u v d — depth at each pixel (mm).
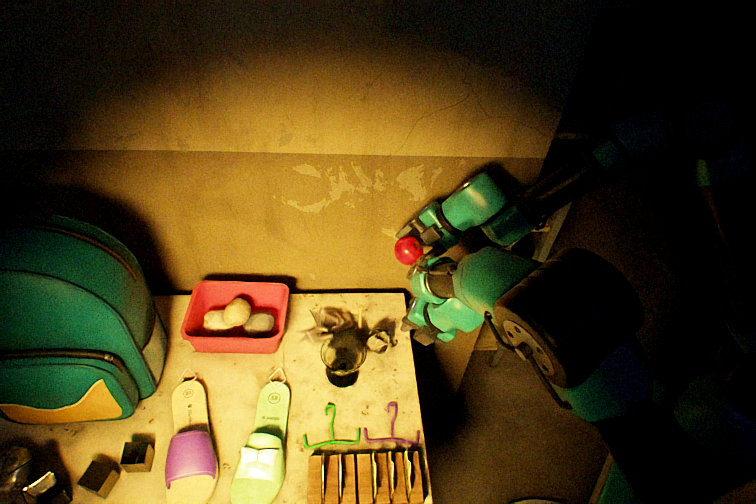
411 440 985
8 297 724
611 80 1132
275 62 849
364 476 895
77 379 818
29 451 875
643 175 3051
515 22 829
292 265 1218
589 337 446
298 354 1104
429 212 985
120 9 764
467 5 803
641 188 2952
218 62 841
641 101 3769
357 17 805
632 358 469
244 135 947
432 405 1808
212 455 896
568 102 1261
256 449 890
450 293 710
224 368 1066
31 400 846
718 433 857
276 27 807
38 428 938
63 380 812
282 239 1152
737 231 777
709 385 914
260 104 903
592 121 1218
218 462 926
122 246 870
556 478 1698
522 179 1075
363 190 1064
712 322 2248
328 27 813
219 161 985
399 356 1119
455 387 1724
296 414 1005
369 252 1205
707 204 796
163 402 1001
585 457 1758
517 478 1690
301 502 888
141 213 1065
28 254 732
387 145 986
